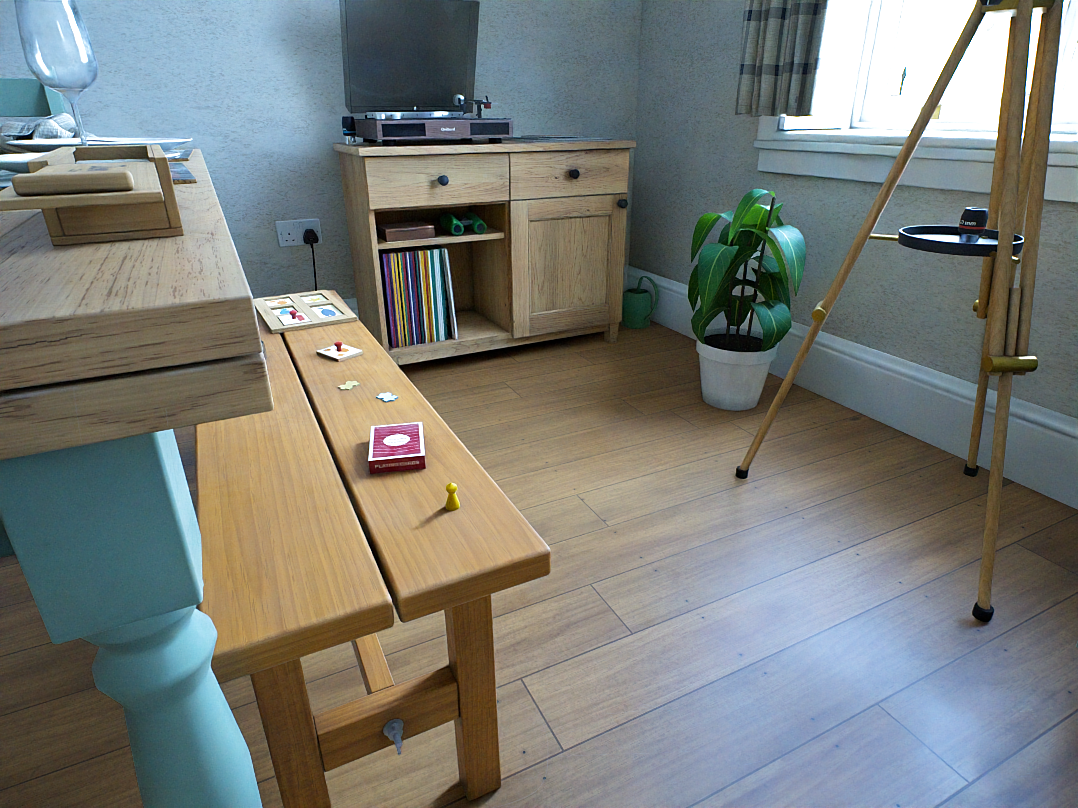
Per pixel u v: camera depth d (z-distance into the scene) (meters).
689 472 1.625
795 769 0.890
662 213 2.640
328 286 2.370
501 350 2.466
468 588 0.577
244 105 2.051
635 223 2.821
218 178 2.091
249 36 1.992
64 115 1.222
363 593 0.550
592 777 0.881
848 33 1.940
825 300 1.339
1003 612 1.167
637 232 2.820
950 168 1.580
